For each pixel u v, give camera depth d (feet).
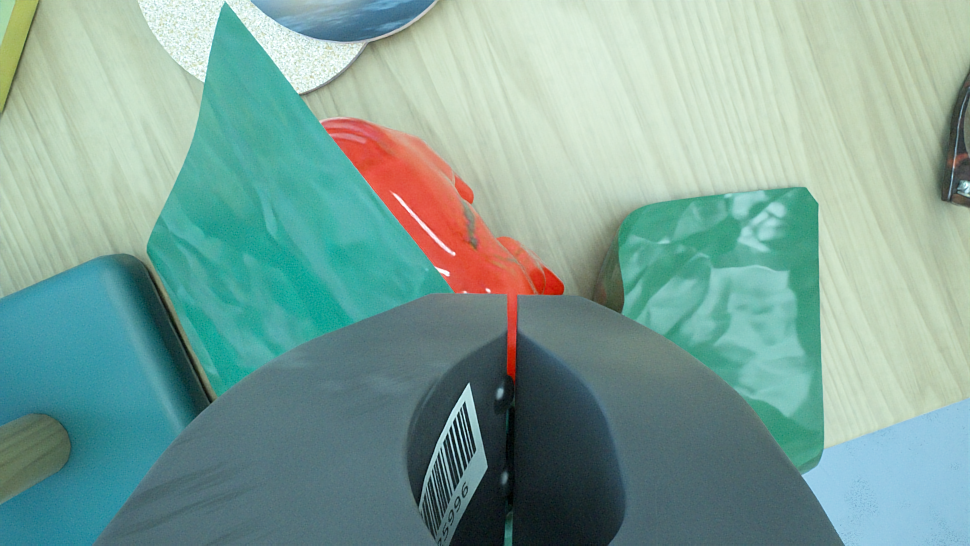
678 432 0.226
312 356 0.285
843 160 0.744
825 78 0.735
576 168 0.759
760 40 0.733
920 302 0.759
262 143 0.565
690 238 0.749
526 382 0.324
